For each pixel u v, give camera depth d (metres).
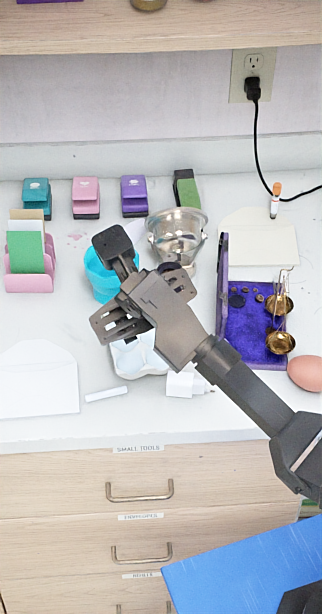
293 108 1.662
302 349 1.452
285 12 1.306
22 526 1.563
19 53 1.271
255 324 1.474
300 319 1.496
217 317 1.431
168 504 1.540
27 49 1.267
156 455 1.412
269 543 1.433
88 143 1.674
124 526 1.592
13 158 1.685
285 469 1.001
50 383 1.396
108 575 1.745
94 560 1.689
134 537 1.628
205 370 1.026
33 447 1.348
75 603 1.835
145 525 1.595
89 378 1.409
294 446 1.013
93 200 1.645
